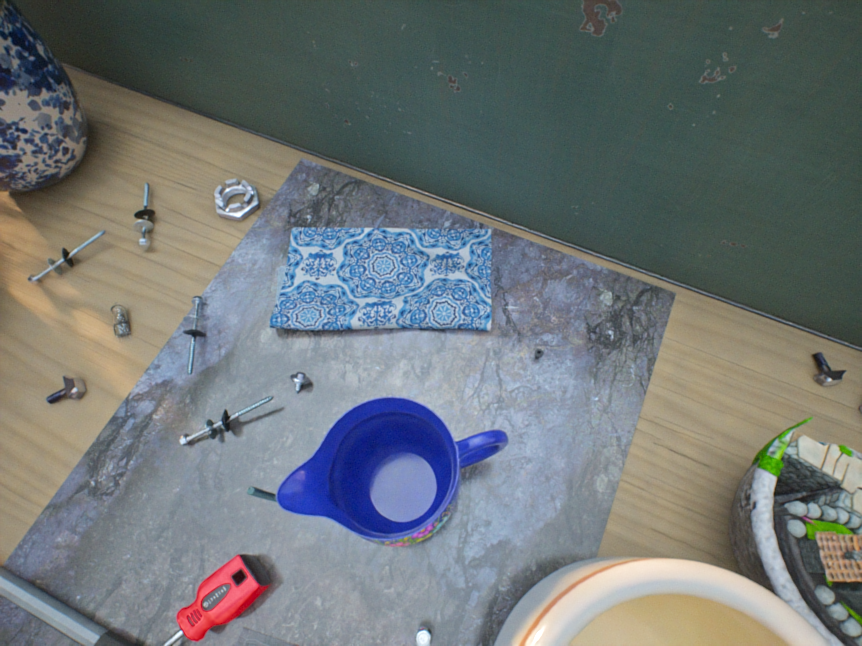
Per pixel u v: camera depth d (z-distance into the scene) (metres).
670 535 0.416
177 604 0.398
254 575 0.378
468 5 0.350
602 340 0.487
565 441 0.448
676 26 0.305
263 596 0.400
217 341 0.491
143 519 0.425
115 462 0.444
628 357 0.480
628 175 0.419
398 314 0.481
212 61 0.521
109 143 0.599
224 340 0.491
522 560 0.409
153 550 0.415
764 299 0.478
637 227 0.467
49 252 0.536
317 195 0.563
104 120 0.614
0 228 0.550
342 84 0.469
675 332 0.491
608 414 0.457
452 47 0.385
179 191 0.568
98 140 0.601
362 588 0.402
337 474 0.386
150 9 0.492
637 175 0.415
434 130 0.470
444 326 0.485
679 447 0.446
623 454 0.443
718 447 0.445
